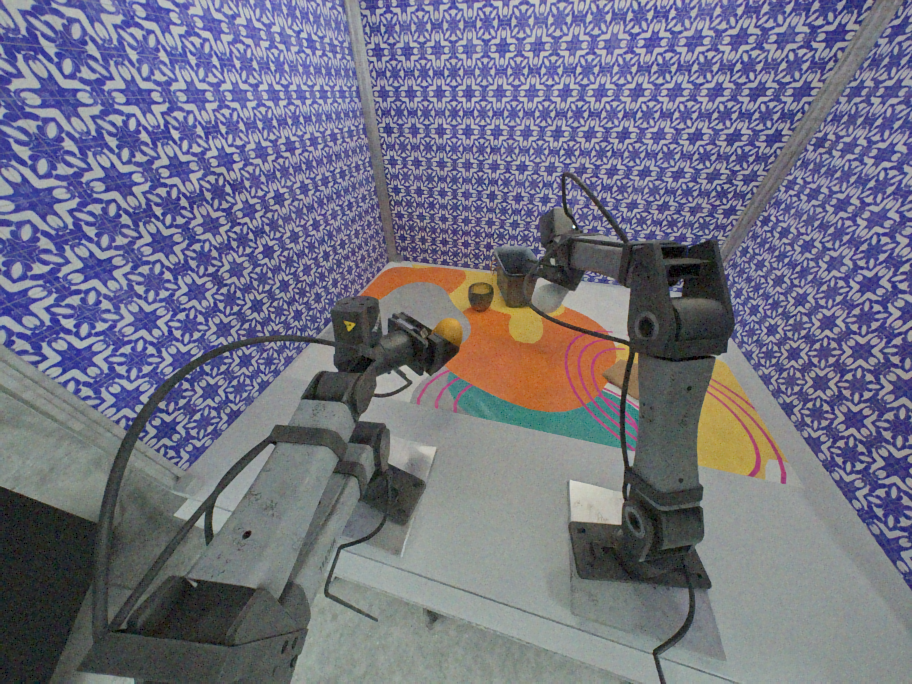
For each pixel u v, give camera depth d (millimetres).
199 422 574
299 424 315
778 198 775
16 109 322
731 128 752
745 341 805
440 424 641
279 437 302
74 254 380
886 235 526
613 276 394
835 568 445
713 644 374
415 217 1125
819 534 479
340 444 320
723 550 463
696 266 324
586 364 779
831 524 490
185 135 476
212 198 531
